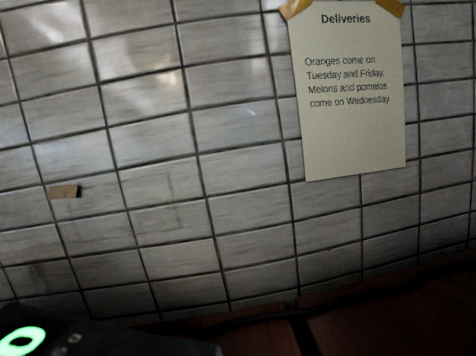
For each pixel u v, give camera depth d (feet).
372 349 0.301
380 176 0.516
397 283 0.443
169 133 0.460
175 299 0.529
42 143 0.439
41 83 0.418
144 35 0.420
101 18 0.407
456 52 0.478
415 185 0.530
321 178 0.499
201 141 0.469
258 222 0.509
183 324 0.427
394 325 0.336
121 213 0.481
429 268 0.452
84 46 0.413
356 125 0.484
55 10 0.396
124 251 0.497
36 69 0.412
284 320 0.409
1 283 0.486
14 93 0.416
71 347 0.208
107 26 0.411
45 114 0.429
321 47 0.448
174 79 0.442
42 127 0.433
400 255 0.563
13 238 0.469
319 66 0.455
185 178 0.479
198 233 0.503
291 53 0.450
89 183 0.463
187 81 0.444
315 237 0.529
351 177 0.510
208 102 0.456
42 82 0.418
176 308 0.534
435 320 0.324
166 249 0.504
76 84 0.425
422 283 0.422
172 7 0.415
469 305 0.335
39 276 0.491
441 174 0.531
